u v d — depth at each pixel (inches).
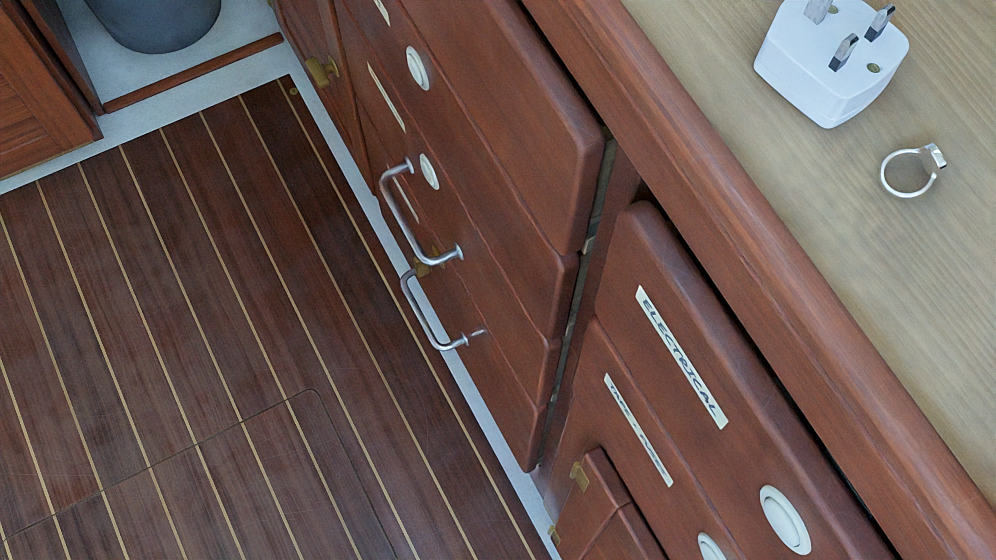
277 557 46.18
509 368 34.48
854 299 14.34
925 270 14.54
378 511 47.11
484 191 25.65
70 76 53.63
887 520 14.11
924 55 16.15
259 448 48.31
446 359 50.31
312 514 47.02
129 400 49.25
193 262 52.42
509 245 25.80
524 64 18.06
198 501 47.22
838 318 13.62
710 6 16.52
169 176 54.57
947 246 14.71
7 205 53.72
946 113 15.69
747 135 15.48
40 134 51.99
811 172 15.21
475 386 49.73
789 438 15.10
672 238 16.50
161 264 52.35
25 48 46.37
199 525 46.75
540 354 28.47
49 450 48.16
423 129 29.38
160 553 46.20
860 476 14.27
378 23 28.44
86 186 54.26
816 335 13.69
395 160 36.97
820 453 15.03
